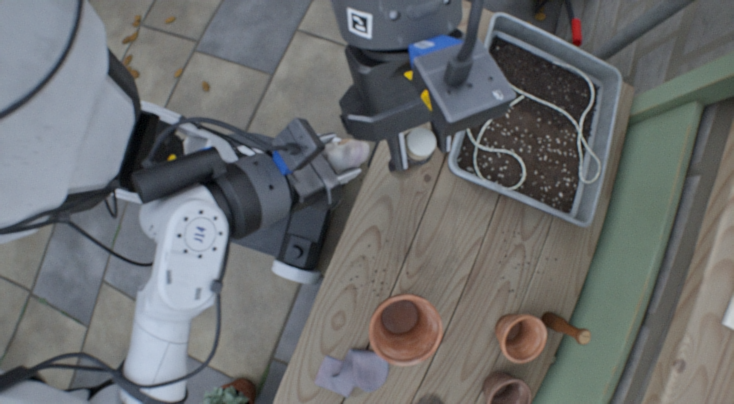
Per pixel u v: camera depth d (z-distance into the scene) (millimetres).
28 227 254
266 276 1497
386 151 658
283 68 1550
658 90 595
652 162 587
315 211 1320
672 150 543
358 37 203
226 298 1491
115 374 294
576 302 684
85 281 1491
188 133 641
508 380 554
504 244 648
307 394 631
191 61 1553
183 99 1542
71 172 293
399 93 242
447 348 637
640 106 640
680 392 279
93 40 269
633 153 657
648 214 556
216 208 320
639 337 521
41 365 270
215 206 320
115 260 1498
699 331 283
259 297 1491
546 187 618
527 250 648
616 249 617
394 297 540
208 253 315
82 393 321
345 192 1517
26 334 1473
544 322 622
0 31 199
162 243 287
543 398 640
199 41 1562
